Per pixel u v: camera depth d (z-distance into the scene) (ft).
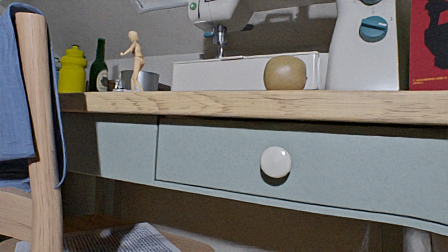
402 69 1.151
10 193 0.948
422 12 0.979
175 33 3.157
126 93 1.142
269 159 0.887
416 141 0.806
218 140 1.076
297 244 2.758
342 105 0.801
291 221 2.797
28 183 0.948
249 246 2.961
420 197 0.795
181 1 2.768
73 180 4.138
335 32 1.347
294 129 0.959
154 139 1.210
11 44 0.807
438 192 0.780
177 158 1.149
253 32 2.857
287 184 0.959
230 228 3.062
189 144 1.129
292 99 0.861
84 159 1.383
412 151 0.809
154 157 1.207
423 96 0.716
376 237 2.468
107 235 1.974
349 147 0.885
